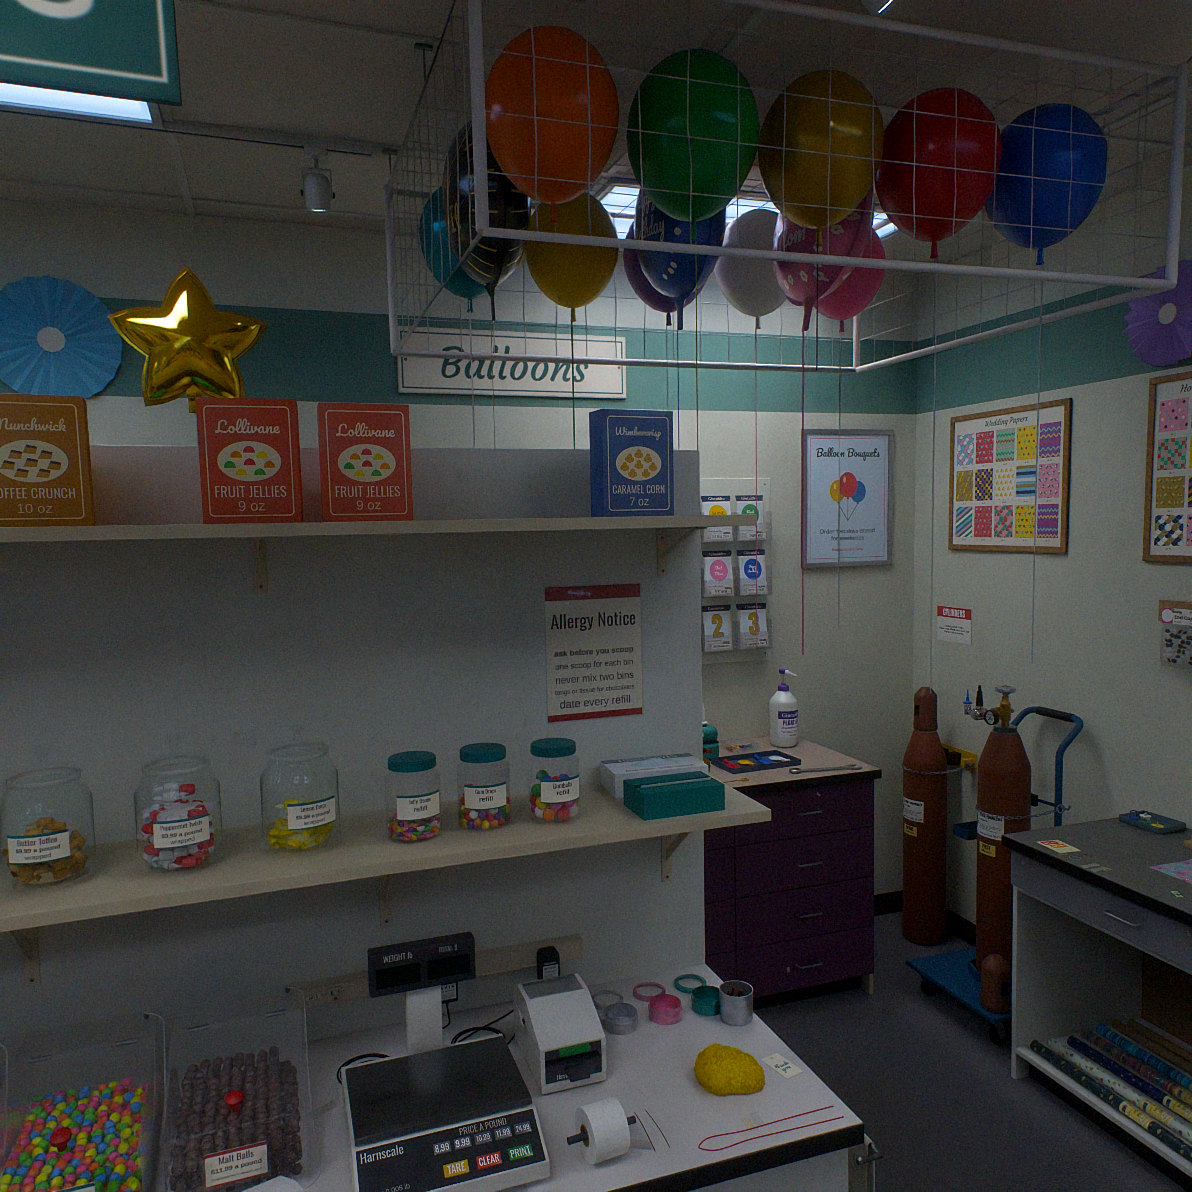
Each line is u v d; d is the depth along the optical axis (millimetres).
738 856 3386
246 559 1715
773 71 2029
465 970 1629
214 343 2645
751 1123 1551
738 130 1782
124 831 1685
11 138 2570
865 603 4209
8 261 3032
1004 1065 3179
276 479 1528
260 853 1599
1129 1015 3247
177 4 1912
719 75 1832
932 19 2040
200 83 2260
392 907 1856
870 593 4214
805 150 1832
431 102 2371
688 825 1722
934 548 4144
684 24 1835
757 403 3951
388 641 1811
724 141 1774
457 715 1868
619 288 3710
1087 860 2795
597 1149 1433
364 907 1838
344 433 1589
